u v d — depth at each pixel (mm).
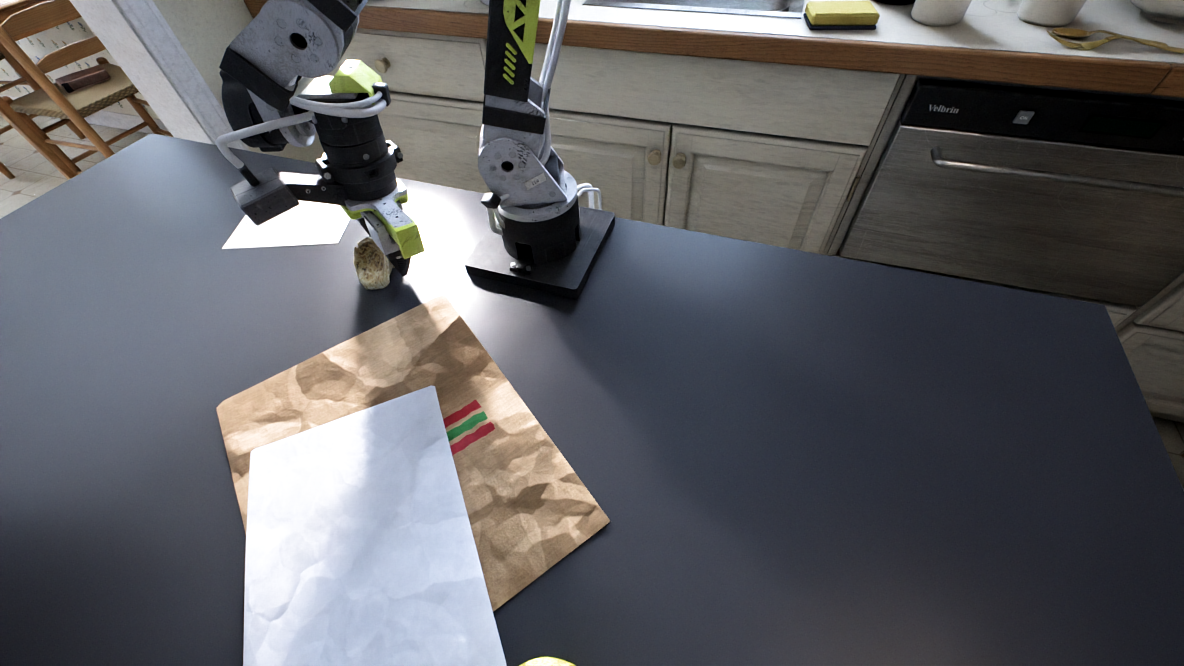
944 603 334
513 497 393
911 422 421
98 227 659
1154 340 1057
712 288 535
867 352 471
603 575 354
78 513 402
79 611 354
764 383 453
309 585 356
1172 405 1170
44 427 457
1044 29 797
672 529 373
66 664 333
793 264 554
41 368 504
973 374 450
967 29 811
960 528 364
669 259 568
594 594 347
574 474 403
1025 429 413
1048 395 432
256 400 464
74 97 1897
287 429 443
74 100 1879
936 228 1019
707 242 585
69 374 497
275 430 443
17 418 465
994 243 1003
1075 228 931
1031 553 351
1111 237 923
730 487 392
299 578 360
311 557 369
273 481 409
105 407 469
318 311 539
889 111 909
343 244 613
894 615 330
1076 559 347
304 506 395
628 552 364
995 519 367
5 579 371
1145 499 372
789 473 397
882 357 466
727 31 850
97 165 766
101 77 1967
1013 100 811
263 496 401
